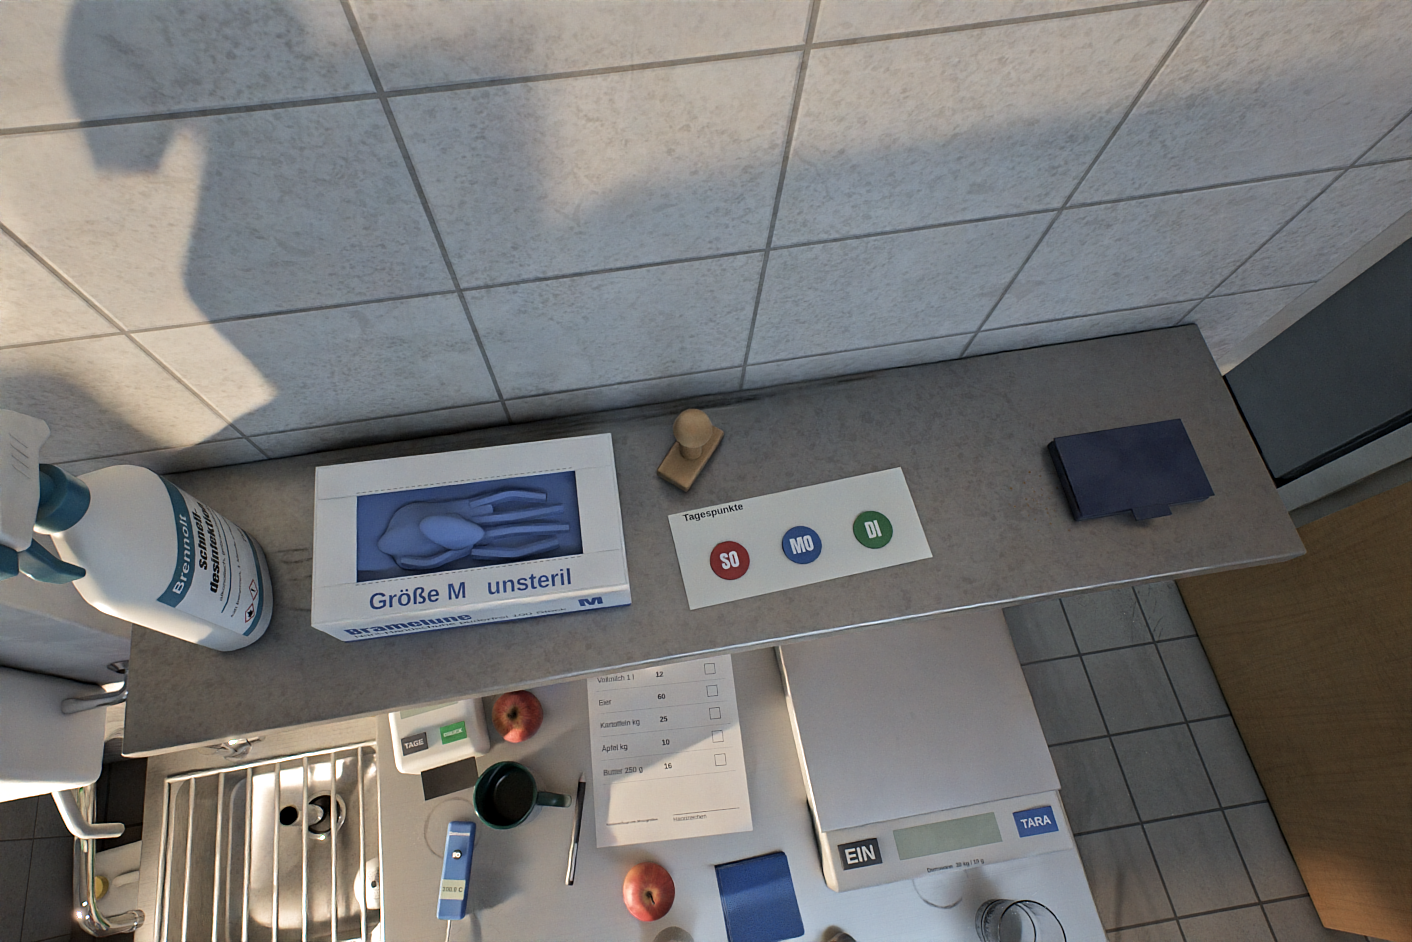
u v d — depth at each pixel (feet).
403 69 1.182
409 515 1.955
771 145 1.445
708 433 2.015
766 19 1.208
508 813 3.565
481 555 1.915
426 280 1.626
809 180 1.547
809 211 1.631
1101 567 2.128
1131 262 2.034
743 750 3.697
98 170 1.258
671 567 2.108
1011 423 2.278
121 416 1.898
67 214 1.327
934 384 2.319
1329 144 1.735
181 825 4.766
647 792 3.620
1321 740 5.845
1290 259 2.164
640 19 1.172
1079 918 3.477
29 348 1.620
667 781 3.638
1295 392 6.440
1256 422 6.853
